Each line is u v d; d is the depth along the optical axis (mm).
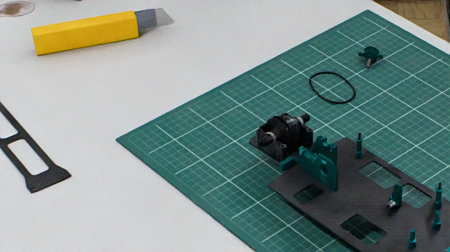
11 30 1393
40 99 1282
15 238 1106
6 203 1146
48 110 1266
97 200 1149
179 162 1191
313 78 1308
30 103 1276
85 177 1177
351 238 1052
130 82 1307
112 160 1198
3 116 1258
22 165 1189
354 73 1315
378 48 1355
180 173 1177
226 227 1115
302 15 1418
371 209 1083
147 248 1095
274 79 1307
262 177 1172
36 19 1412
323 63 1331
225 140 1219
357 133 1228
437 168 1182
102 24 1347
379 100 1275
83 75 1318
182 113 1257
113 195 1155
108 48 1362
